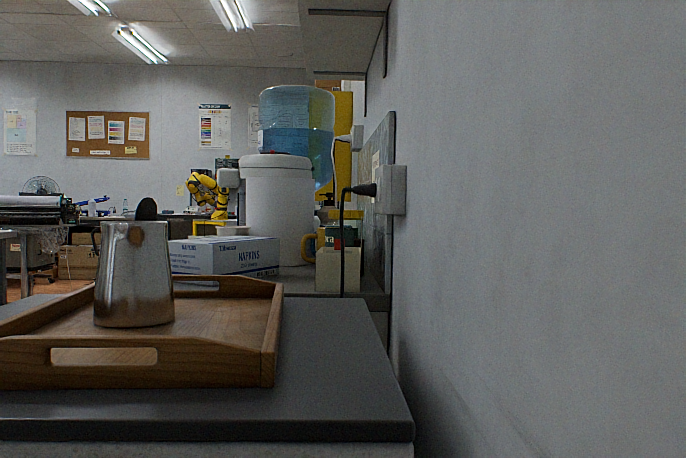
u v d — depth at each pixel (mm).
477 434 404
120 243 580
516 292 328
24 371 415
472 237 426
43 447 366
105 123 7302
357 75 1561
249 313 669
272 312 580
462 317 452
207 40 6148
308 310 739
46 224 4813
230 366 428
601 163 230
